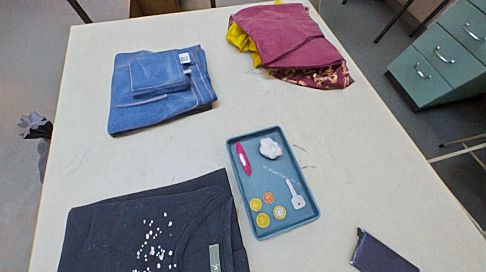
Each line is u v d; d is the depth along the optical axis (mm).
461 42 982
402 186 351
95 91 417
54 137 365
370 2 1948
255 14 480
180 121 392
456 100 1354
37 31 1540
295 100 430
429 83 1164
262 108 416
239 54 489
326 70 448
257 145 371
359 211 328
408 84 1286
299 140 385
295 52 424
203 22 540
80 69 443
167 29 520
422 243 310
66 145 358
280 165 355
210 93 392
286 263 289
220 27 534
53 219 302
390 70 1387
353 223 319
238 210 320
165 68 386
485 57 912
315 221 318
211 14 559
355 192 342
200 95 387
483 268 298
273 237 304
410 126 1284
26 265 855
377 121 414
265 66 417
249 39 480
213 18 551
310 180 349
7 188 997
